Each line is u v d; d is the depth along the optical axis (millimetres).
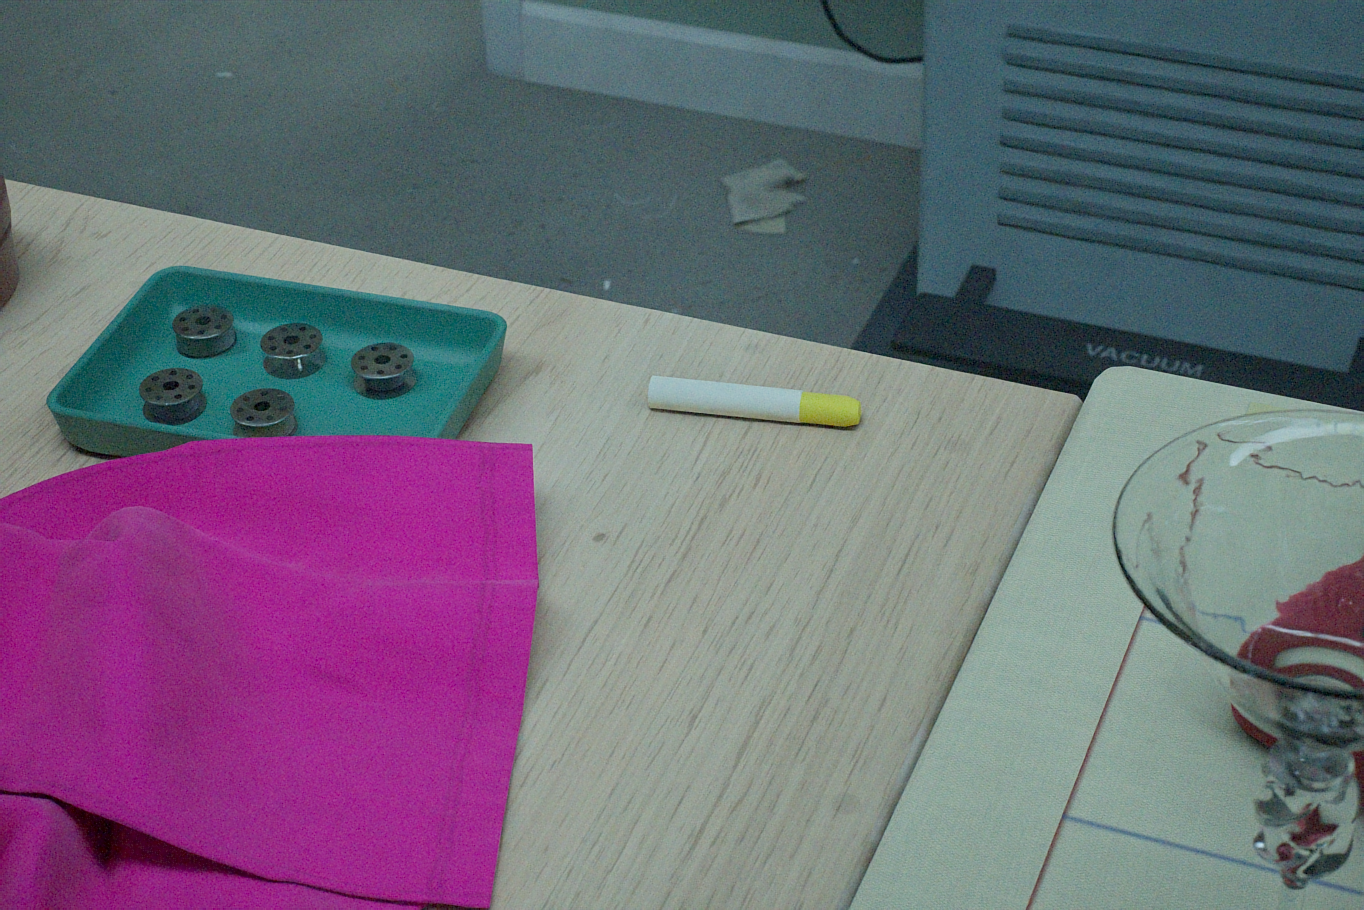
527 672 887
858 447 1003
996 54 2292
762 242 2744
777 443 1007
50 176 2910
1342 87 2180
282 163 2917
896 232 2752
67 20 3232
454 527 950
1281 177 2248
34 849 790
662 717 879
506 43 3044
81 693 832
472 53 3123
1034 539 924
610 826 837
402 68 3097
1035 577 903
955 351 2276
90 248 1144
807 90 2915
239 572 904
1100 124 2285
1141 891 779
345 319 1068
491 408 1033
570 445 1010
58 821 802
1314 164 2224
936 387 1035
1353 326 2300
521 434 1017
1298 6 2156
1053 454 998
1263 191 2262
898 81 2863
